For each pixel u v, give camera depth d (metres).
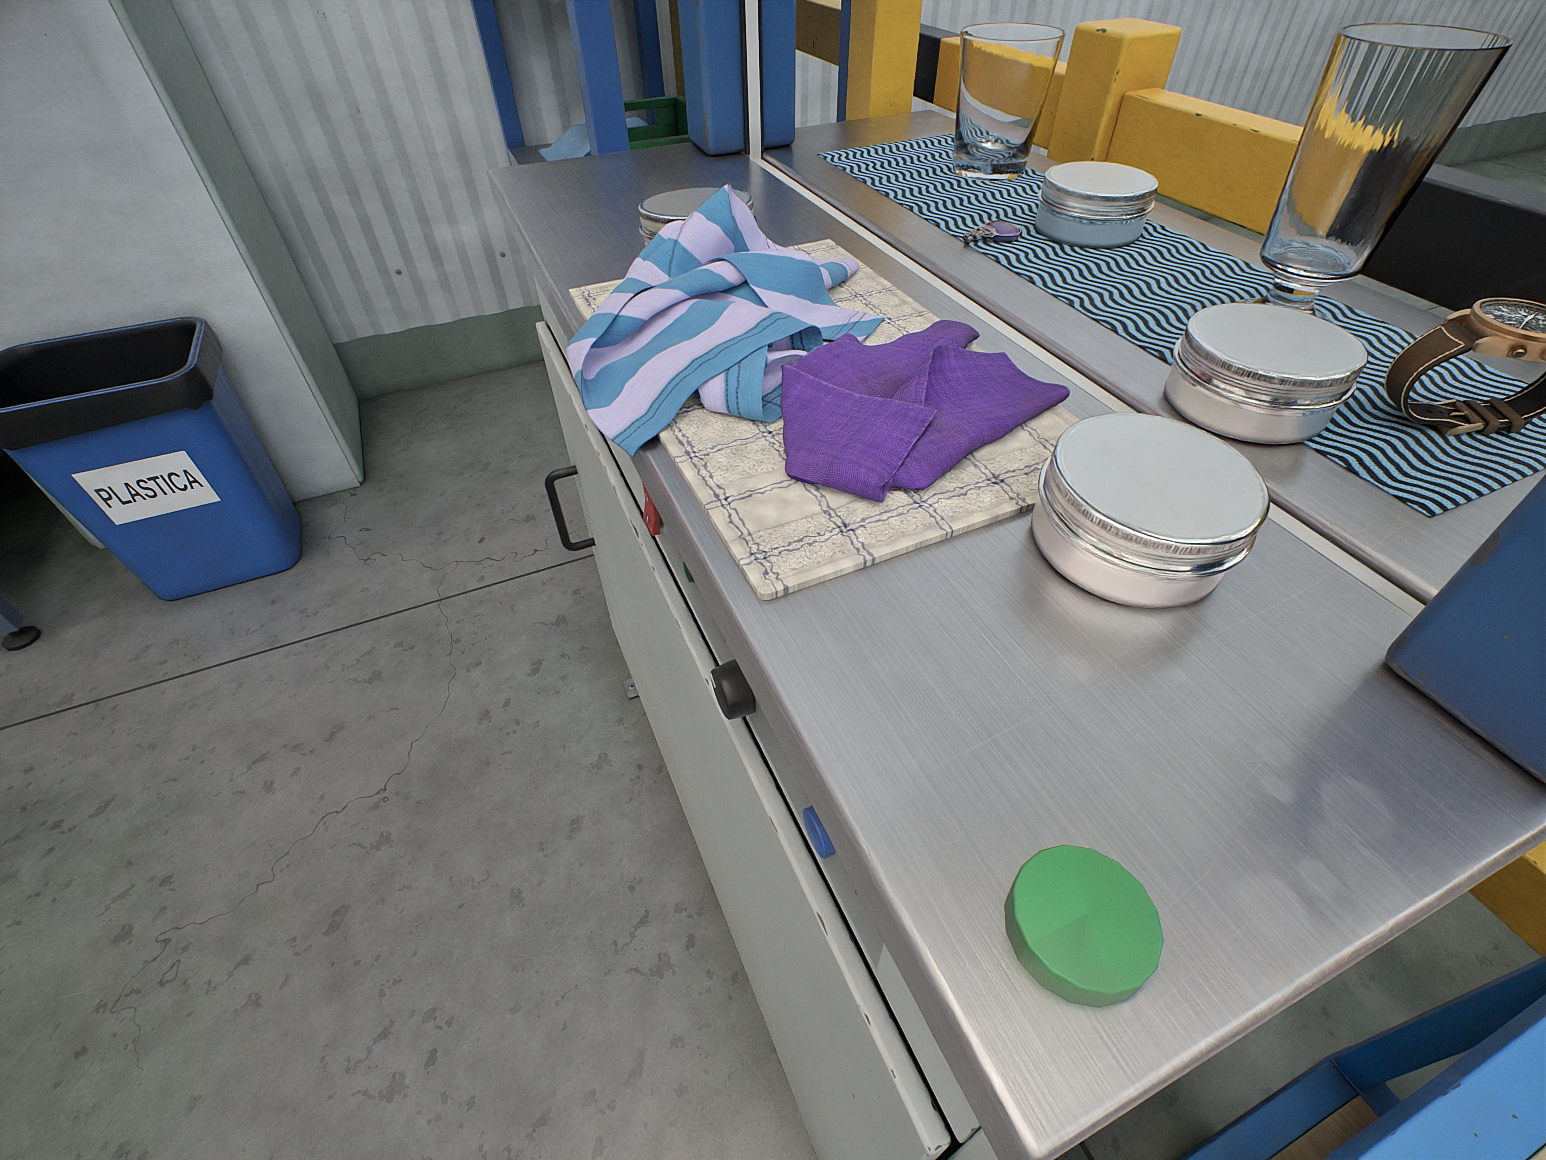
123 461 1.209
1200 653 0.281
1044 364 0.439
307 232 1.656
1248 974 0.201
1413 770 0.245
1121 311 0.486
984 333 0.468
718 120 0.720
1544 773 0.235
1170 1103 0.835
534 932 0.974
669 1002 0.913
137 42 1.093
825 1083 0.505
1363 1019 0.892
